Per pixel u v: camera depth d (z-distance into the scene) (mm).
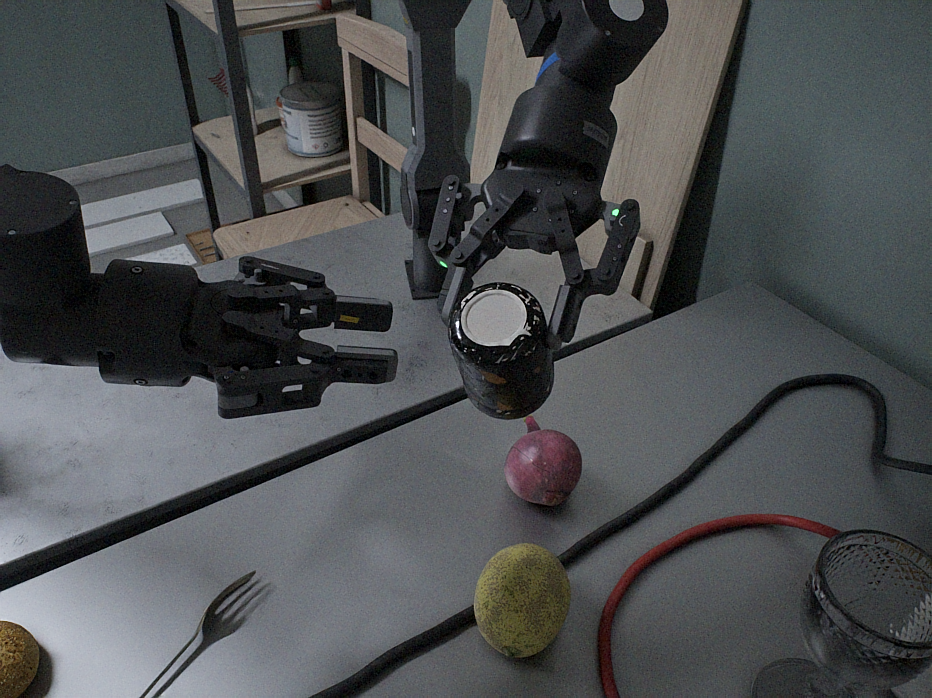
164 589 650
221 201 2891
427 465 769
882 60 820
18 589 647
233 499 730
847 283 947
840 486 756
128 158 3039
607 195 1203
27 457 776
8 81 2678
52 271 397
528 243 510
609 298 1020
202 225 2745
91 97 2854
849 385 878
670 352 921
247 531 700
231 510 719
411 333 952
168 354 431
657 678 595
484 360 459
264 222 1872
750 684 592
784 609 645
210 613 633
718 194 1077
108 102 2896
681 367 898
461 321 472
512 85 1340
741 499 741
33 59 2684
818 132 914
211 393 858
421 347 930
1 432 803
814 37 878
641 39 465
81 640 611
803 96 915
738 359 912
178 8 1890
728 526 707
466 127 1595
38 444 790
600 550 691
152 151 3076
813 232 965
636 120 1117
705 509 730
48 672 589
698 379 882
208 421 822
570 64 498
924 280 861
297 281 509
